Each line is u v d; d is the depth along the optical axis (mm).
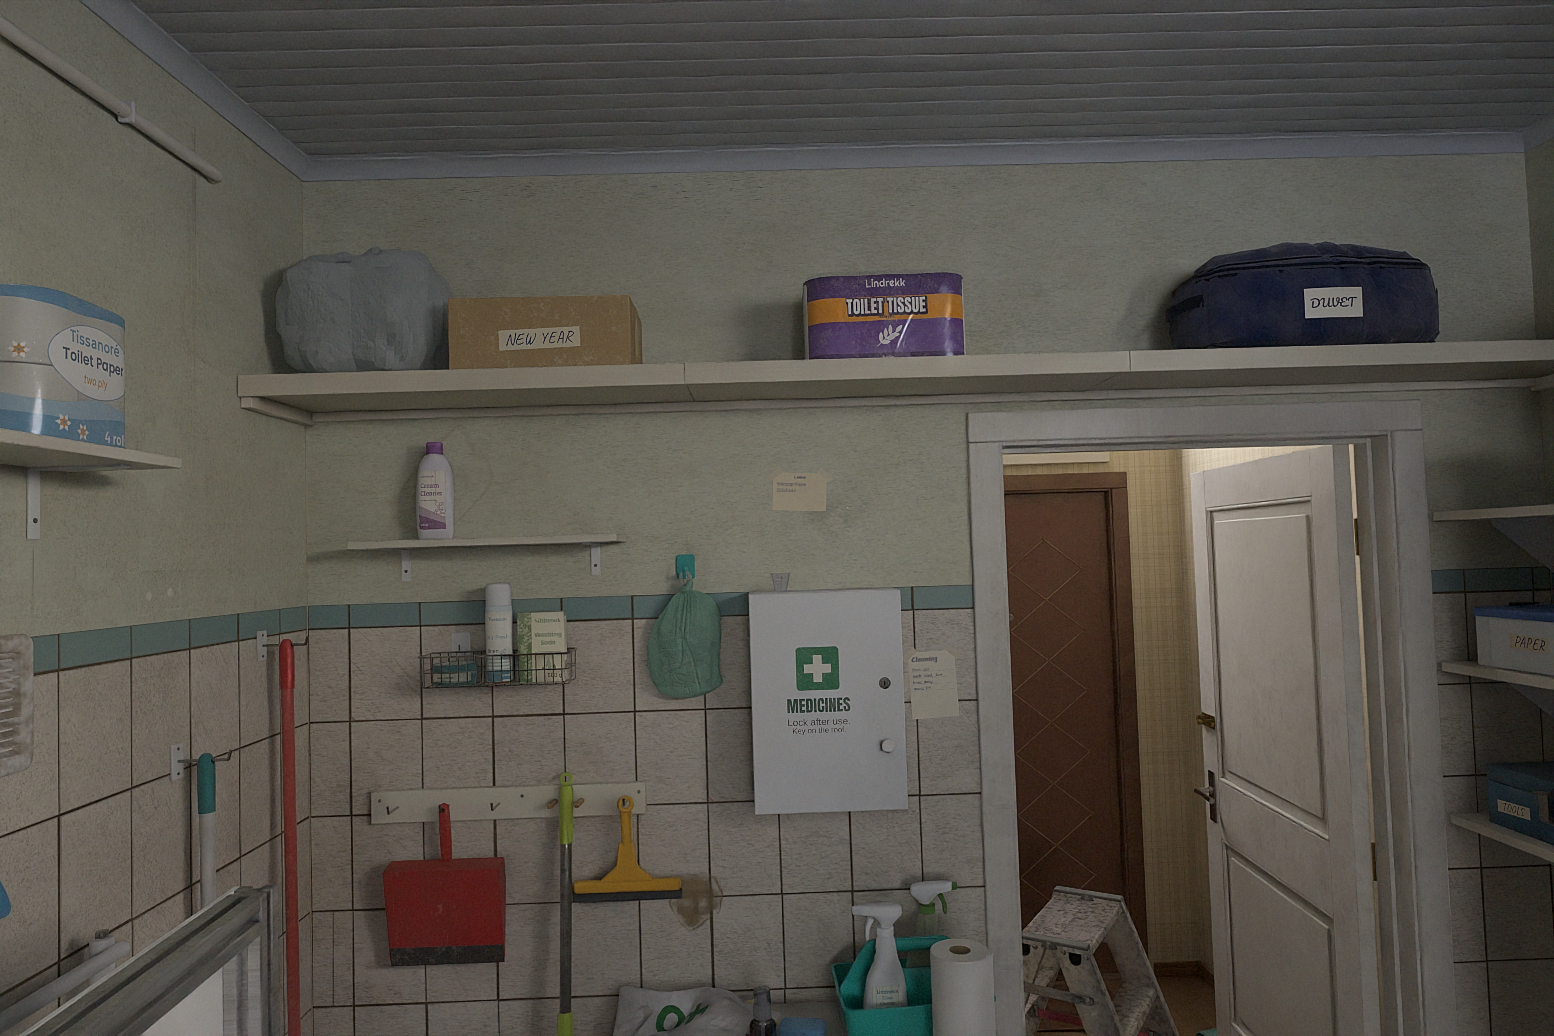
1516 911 2144
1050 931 2651
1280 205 2198
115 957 1332
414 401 2026
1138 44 1749
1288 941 2625
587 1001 2101
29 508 1321
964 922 2122
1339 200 2201
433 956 2054
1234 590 2892
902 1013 1872
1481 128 2158
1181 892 4038
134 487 1551
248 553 1889
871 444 2160
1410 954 2151
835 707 2001
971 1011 1755
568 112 1944
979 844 2129
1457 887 2144
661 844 2117
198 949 883
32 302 1193
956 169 2188
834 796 1994
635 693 2129
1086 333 2178
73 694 1401
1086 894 2878
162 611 1614
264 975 1008
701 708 2130
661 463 2150
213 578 1767
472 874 2030
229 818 1794
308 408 2073
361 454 2140
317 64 1729
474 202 2166
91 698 1438
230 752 1634
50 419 1201
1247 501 2772
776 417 2159
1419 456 2165
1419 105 2032
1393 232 2200
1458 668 2085
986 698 2127
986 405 2167
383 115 1933
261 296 1968
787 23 1644
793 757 1996
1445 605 2167
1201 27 1697
